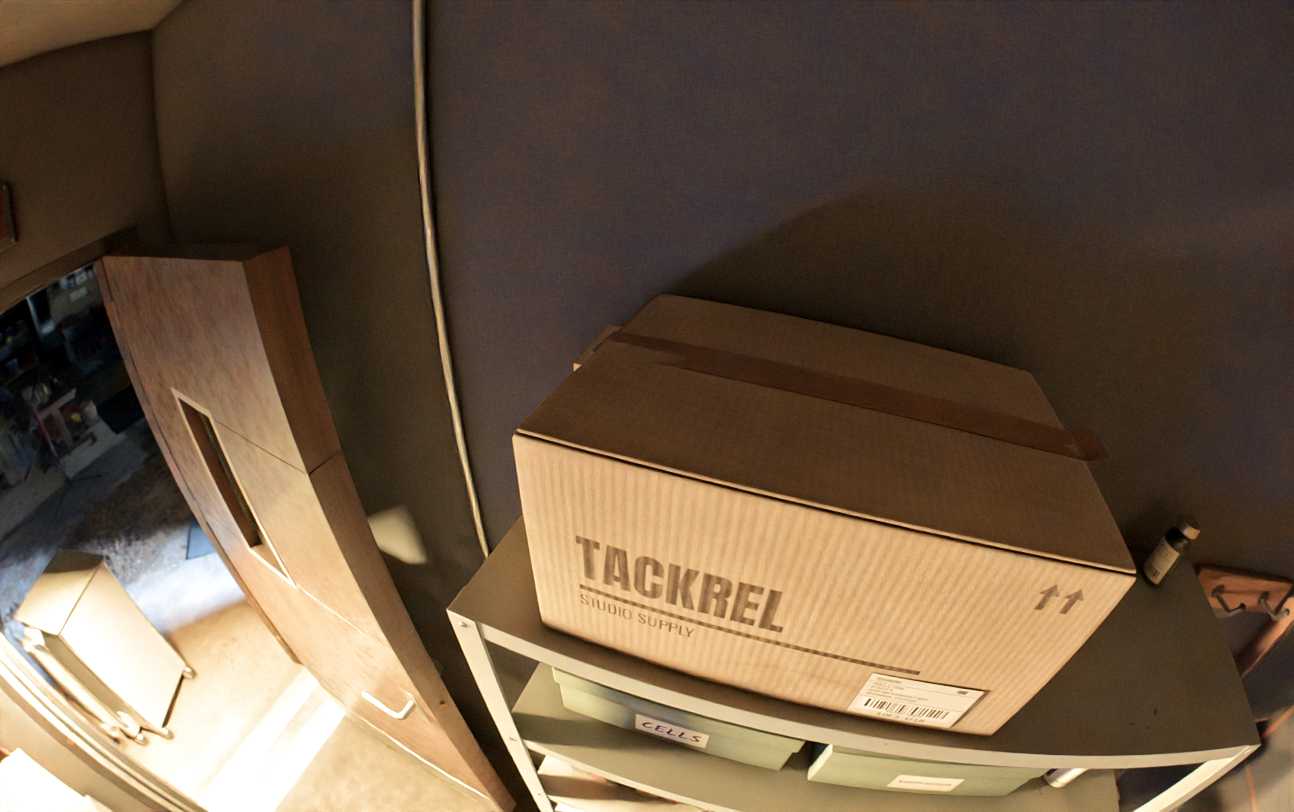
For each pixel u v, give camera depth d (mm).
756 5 405
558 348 699
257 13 541
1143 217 356
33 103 392
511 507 910
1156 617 417
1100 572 234
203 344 599
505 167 584
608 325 614
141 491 2775
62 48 397
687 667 414
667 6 430
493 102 542
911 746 356
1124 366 440
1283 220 251
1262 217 269
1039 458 324
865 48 394
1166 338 400
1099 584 237
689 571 348
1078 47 303
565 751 610
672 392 383
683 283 593
